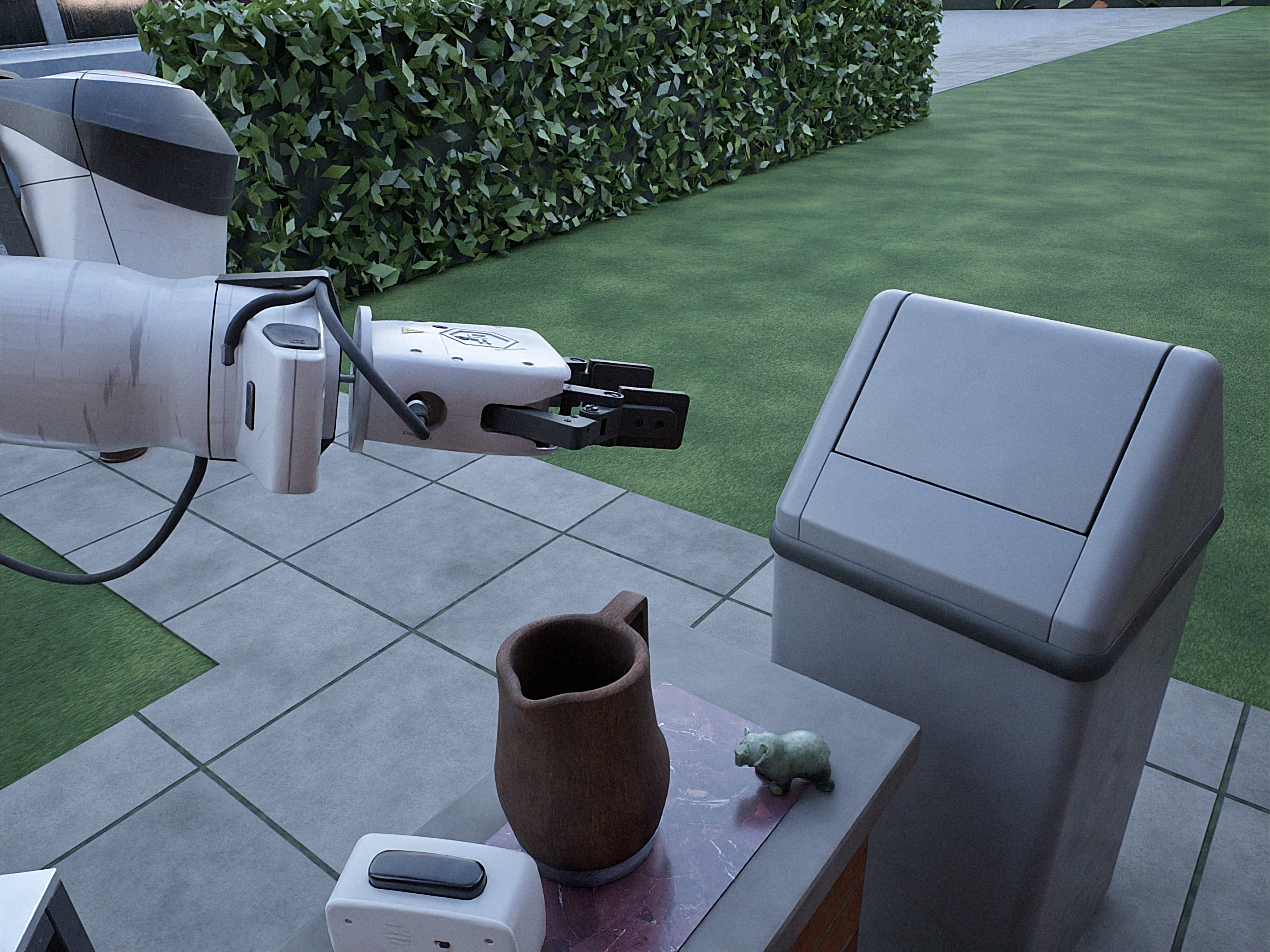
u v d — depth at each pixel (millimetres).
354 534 2256
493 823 748
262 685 1775
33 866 1421
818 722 835
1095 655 808
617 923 662
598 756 627
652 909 671
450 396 448
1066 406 864
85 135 441
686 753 805
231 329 413
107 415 410
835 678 1029
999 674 874
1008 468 875
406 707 1706
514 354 473
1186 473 835
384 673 1793
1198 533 972
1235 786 1474
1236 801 1447
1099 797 1018
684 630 960
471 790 779
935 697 939
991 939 1007
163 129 454
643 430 499
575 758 624
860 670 998
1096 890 1219
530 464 2551
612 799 642
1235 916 1274
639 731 645
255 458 413
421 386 443
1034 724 867
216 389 418
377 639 1888
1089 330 883
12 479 2585
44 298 396
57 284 402
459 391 448
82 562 2188
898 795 1026
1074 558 819
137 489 2505
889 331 990
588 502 2353
